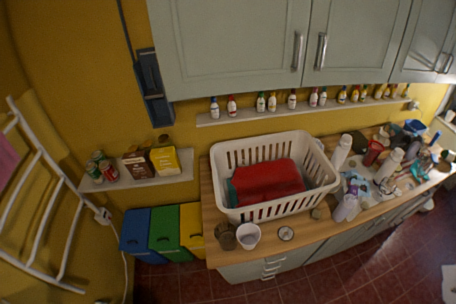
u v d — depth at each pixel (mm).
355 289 1124
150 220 1138
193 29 390
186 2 348
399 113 1321
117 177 795
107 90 691
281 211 716
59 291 429
